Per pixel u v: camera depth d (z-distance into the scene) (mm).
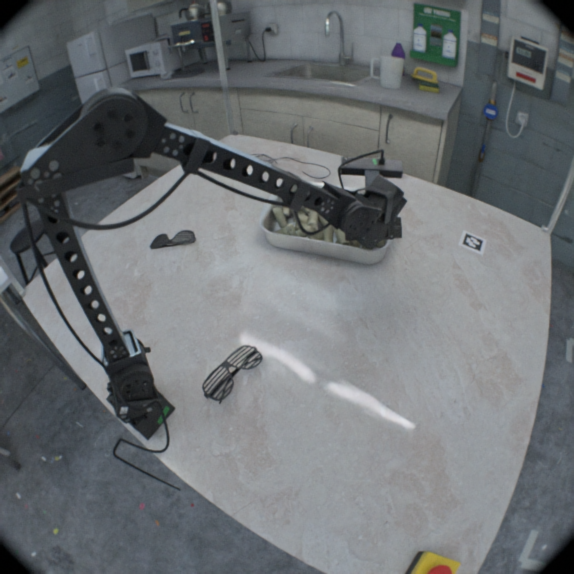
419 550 406
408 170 1438
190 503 1070
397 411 592
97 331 416
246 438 581
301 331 734
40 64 2435
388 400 610
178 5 1876
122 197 2578
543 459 996
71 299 849
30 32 2072
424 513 451
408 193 1064
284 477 527
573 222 1471
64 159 246
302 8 1546
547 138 1295
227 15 1518
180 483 1126
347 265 857
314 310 770
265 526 467
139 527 986
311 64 1719
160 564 885
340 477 519
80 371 688
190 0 1806
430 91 1298
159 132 307
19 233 1626
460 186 1854
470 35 1182
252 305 792
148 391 516
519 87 1218
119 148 270
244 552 936
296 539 448
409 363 658
